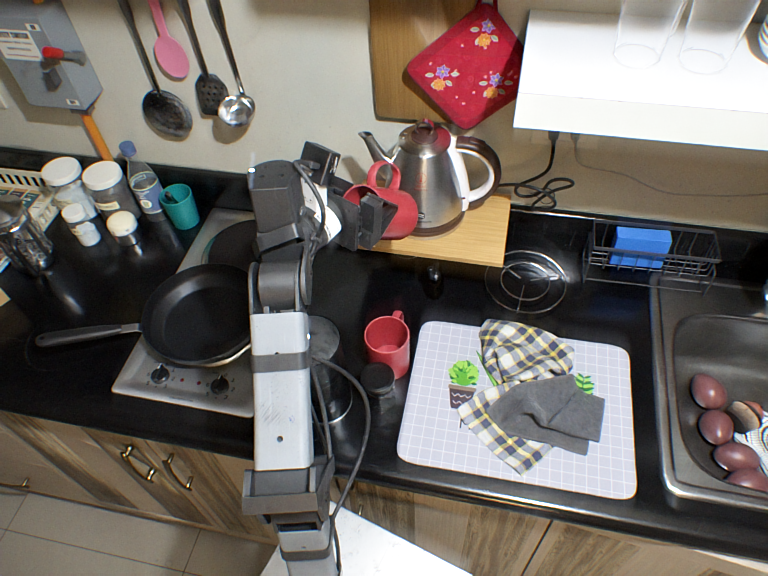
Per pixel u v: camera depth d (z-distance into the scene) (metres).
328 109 1.158
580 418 1.029
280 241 0.677
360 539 1.018
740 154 1.045
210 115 1.234
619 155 1.100
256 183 0.662
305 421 0.643
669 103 0.759
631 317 1.177
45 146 1.418
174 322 1.191
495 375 1.094
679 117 0.768
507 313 1.197
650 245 1.142
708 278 1.221
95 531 1.812
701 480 0.968
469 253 1.103
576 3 0.905
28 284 1.304
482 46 0.968
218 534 1.790
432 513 1.157
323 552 0.730
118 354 1.178
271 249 0.700
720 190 1.112
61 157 1.367
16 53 1.117
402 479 0.997
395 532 1.312
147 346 1.184
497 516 1.091
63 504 1.869
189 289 1.235
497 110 1.060
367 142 1.056
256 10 1.027
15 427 1.303
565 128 0.816
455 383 1.100
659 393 1.065
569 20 0.899
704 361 1.257
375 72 1.052
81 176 1.445
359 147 1.216
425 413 1.065
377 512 1.226
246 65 1.119
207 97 1.180
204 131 1.272
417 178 1.036
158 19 1.061
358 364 1.138
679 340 1.205
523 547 1.202
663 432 1.019
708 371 1.253
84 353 1.183
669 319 1.166
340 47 1.048
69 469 1.491
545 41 0.865
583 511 0.950
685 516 0.937
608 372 1.100
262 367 0.645
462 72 1.005
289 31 1.045
